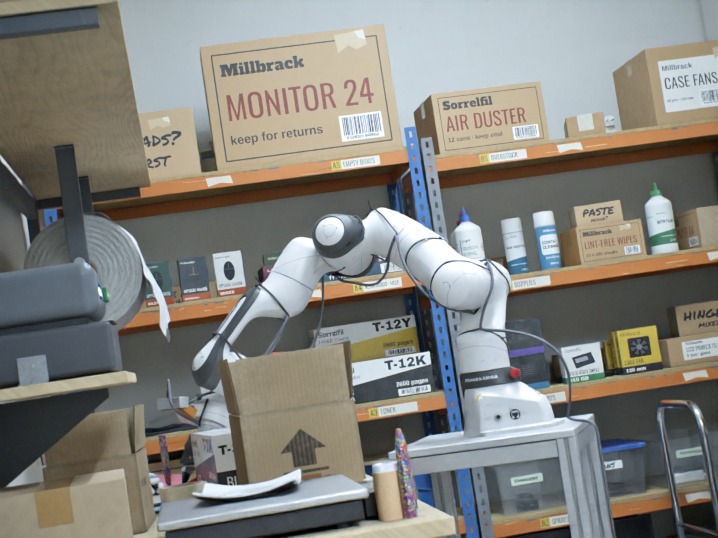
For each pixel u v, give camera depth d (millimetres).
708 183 4848
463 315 3097
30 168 3102
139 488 2308
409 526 1886
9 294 1930
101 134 2829
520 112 4337
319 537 1888
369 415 4137
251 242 4630
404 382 4195
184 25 4663
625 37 4855
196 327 4584
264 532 1925
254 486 2157
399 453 1953
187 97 4644
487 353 3005
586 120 4365
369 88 4280
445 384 4171
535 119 4343
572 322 4745
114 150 3036
